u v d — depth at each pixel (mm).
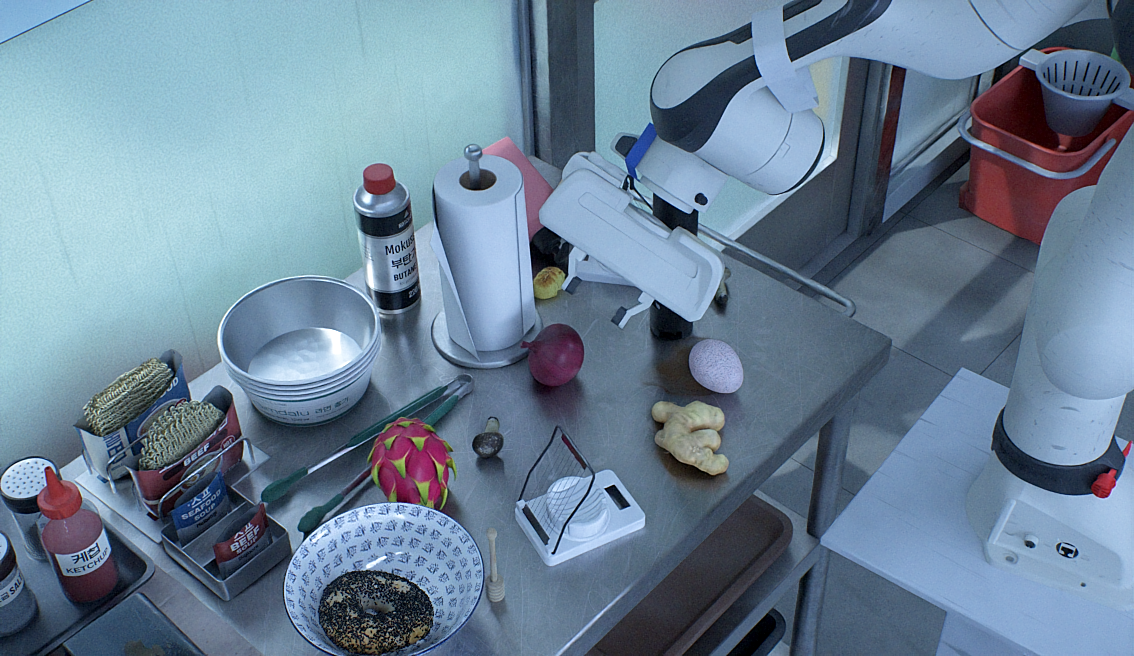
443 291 1868
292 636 1593
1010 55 1262
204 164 3664
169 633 1479
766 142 1382
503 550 1671
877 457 2893
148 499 1677
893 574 1604
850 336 1913
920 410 2983
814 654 2361
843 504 2808
